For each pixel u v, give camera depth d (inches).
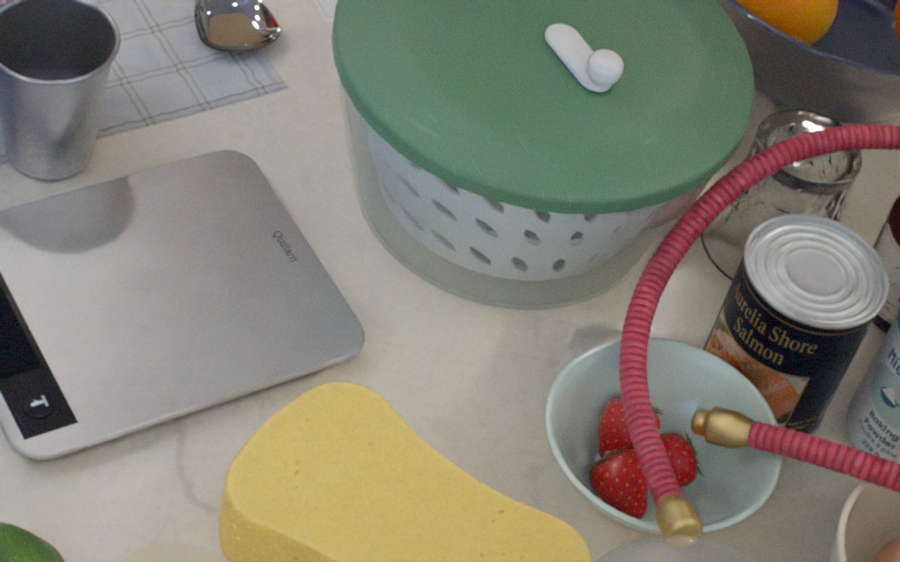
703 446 43.08
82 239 44.30
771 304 41.16
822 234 42.98
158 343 42.68
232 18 51.00
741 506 40.74
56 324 42.56
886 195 50.86
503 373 44.74
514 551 39.00
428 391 44.03
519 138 41.62
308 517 38.74
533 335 45.64
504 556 38.89
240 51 49.80
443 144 41.45
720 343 43.46
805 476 44.16
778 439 40.76
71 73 46.53
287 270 44.69
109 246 44.30
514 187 41.07
